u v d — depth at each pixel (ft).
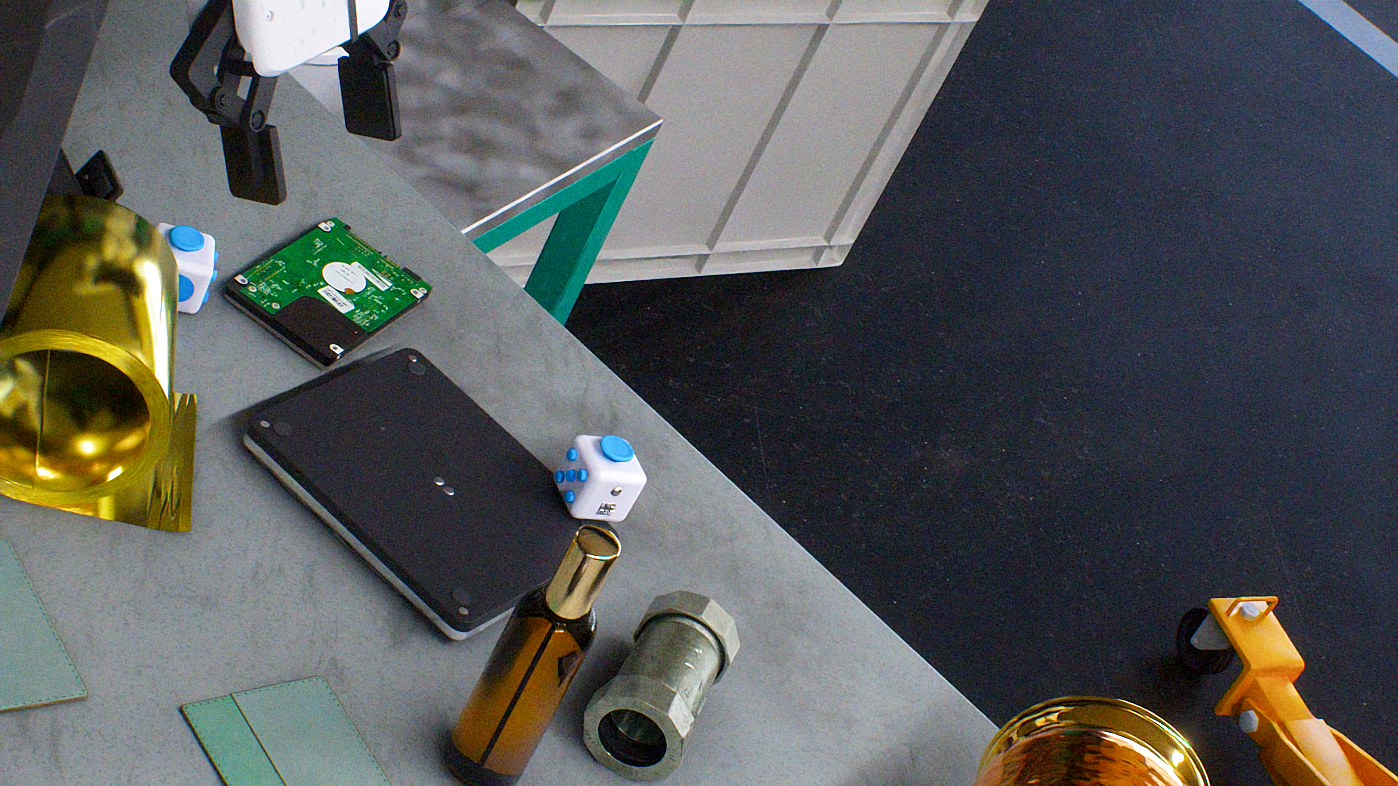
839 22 10.243
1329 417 11.854
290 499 4.994
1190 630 10.373
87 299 4.636
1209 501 11.132
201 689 4.614
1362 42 14.355
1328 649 10.742
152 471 4.918
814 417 10.605
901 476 10.545
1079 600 10.411
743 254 11.017
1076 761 4.630
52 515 4.764
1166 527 10.913
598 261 10.632
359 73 5.035
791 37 10.248
